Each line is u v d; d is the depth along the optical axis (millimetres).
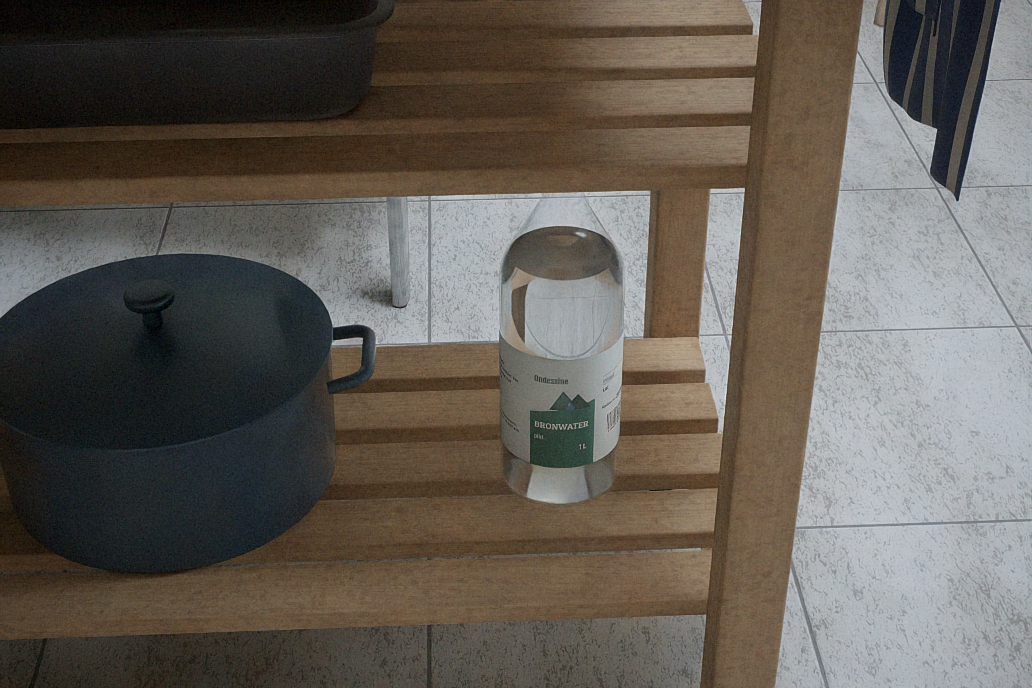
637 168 831
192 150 847
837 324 1597
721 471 938
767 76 767
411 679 1183
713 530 1069
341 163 834
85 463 975
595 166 831
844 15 741
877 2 2342
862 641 1216
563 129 889
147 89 845
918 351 1555
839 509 1350
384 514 1083
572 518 1079
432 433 1172
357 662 1198
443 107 892
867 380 1513
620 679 1182
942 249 1724
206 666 1195
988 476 1388
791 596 1258
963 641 1215
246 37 818
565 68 939
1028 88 2081
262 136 882
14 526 1073
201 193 827
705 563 1040
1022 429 1446
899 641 1216
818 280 825
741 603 956
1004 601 1253
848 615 1240
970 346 1562
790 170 787
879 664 1195
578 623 1233
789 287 827
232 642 1216
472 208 1805
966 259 1706
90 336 1050
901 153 1921
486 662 1198
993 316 1609
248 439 995
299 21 996
